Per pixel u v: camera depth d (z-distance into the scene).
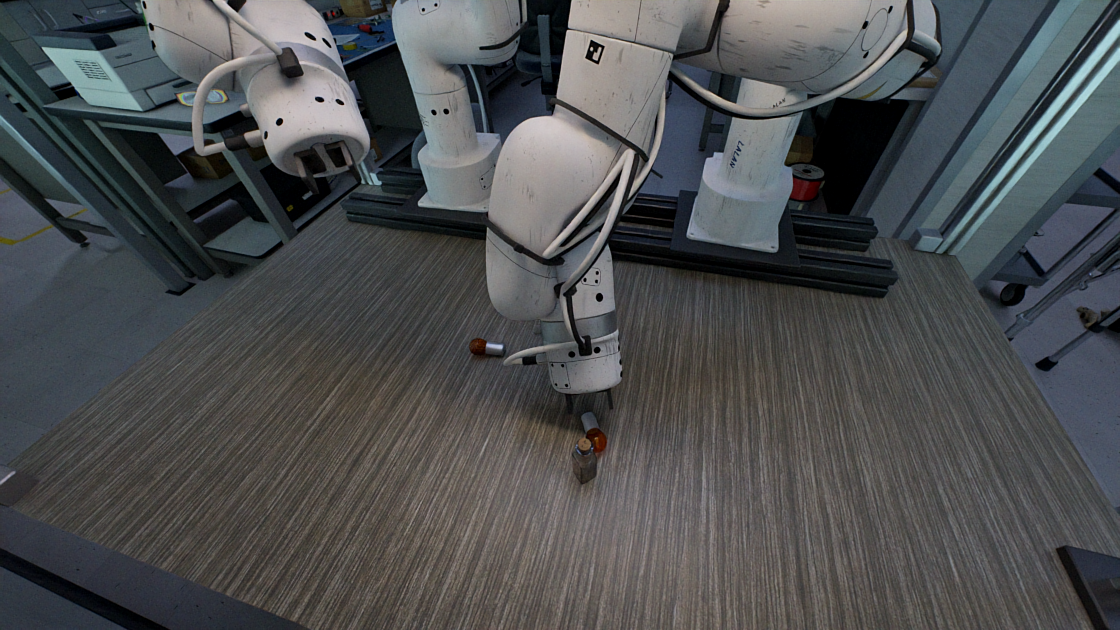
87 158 1.531
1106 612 0.307
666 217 0.695
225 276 1.973
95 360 1.632
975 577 0.335
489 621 0.324
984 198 0.559
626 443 0.426
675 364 0.496
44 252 2.178
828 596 0.329
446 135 0.607
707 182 0.566
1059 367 1.471
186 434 0.449
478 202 0.676
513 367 0.501
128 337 1.716
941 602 0.324
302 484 0.406
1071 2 0.799
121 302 1.875
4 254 2.176
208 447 0.438
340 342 0.538
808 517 0.371
